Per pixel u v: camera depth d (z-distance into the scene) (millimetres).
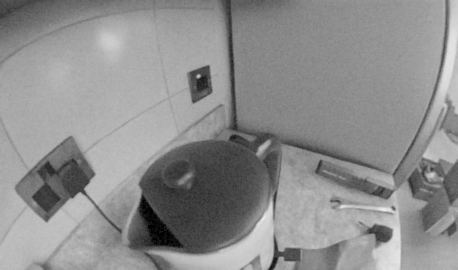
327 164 369
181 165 109
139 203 117
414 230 761
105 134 224
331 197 336
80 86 162
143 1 199
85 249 172
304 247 251
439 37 132
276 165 234
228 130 581
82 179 169
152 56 269
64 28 102
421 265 462
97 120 205
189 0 287
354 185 341
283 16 333
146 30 234
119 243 242
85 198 194
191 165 110
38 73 90
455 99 1564
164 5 241
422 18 142
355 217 282
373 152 396
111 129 234
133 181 286
